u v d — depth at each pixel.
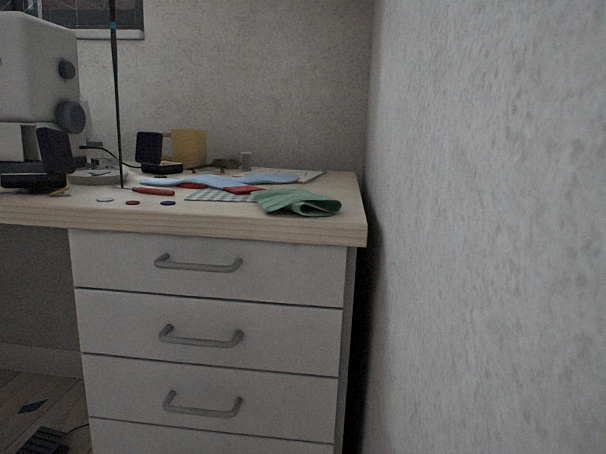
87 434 1.069
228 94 1.059
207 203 0.550
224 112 1.071
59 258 1.217
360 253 0.946
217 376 0.544
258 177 0.752
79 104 0.776
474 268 0.155
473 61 0.171
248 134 1.078
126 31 1.029
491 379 0.131
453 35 0.206
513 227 0.122
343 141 1.059
